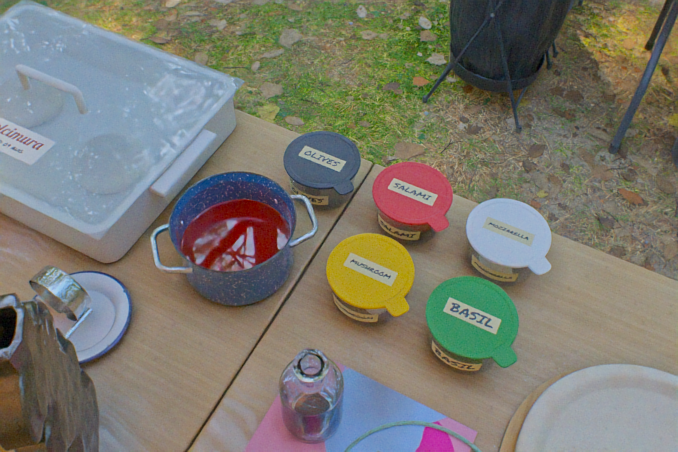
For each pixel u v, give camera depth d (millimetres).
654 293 839
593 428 714
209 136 901
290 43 2518
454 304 757
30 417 522
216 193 853
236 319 803
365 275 779
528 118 2287
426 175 880
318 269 851
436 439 713
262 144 988
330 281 772
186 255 816
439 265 859
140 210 850
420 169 887
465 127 2252
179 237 817
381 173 879
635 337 799
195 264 750
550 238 818
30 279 756
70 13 2607
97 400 736
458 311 751
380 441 711
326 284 837
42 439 559
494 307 756
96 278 820
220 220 851
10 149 861
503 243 813
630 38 2582
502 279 823
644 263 1914
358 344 786
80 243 832
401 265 789
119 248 838
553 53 2494
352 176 875
